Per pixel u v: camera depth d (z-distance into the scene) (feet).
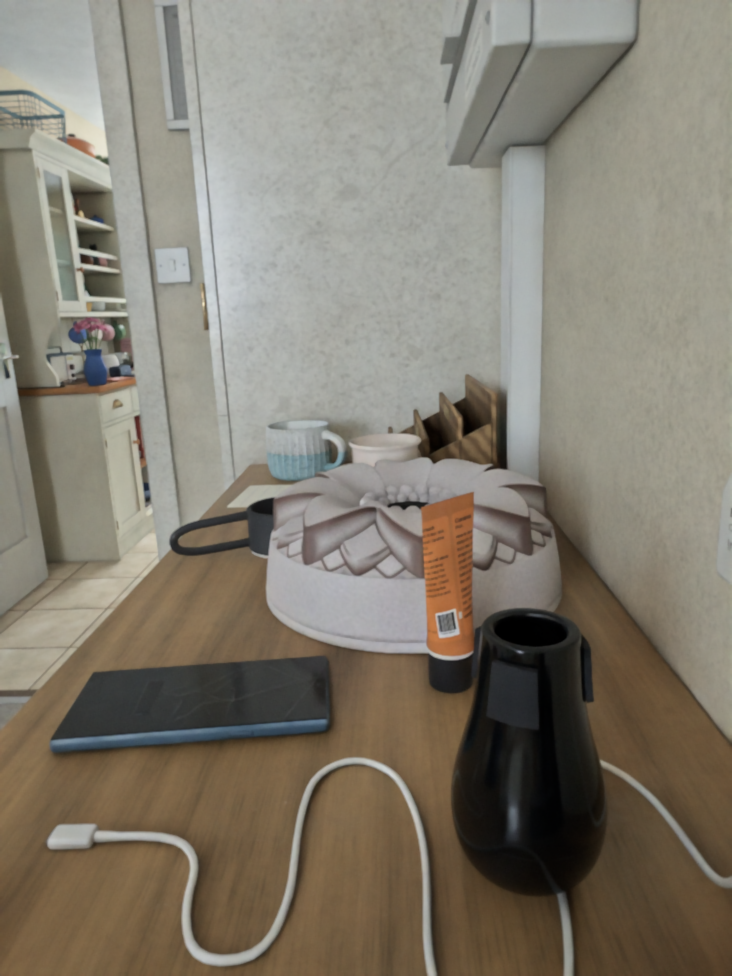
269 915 0.859
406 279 3.306
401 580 1.480
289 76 3.104
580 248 1.994
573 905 0.854
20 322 9.991
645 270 1.491
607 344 1.772
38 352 10.091
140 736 1.198
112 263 12.615
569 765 0.810
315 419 3.496
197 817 1.035
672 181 1.335
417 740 1.198
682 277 1.303
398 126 3.138
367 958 0.796
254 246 3.295
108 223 12.440
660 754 1.132
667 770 1.093
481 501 1.681
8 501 9.220
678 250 1.317
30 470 9.755
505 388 2.633
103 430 10.338
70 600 9.326
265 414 3.500
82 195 12.336
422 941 0.815
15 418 9.402
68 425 10.285
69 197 10.439
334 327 3.377
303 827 1.005
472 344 3.371
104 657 1.548
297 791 1.082
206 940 0.828
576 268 2.044
